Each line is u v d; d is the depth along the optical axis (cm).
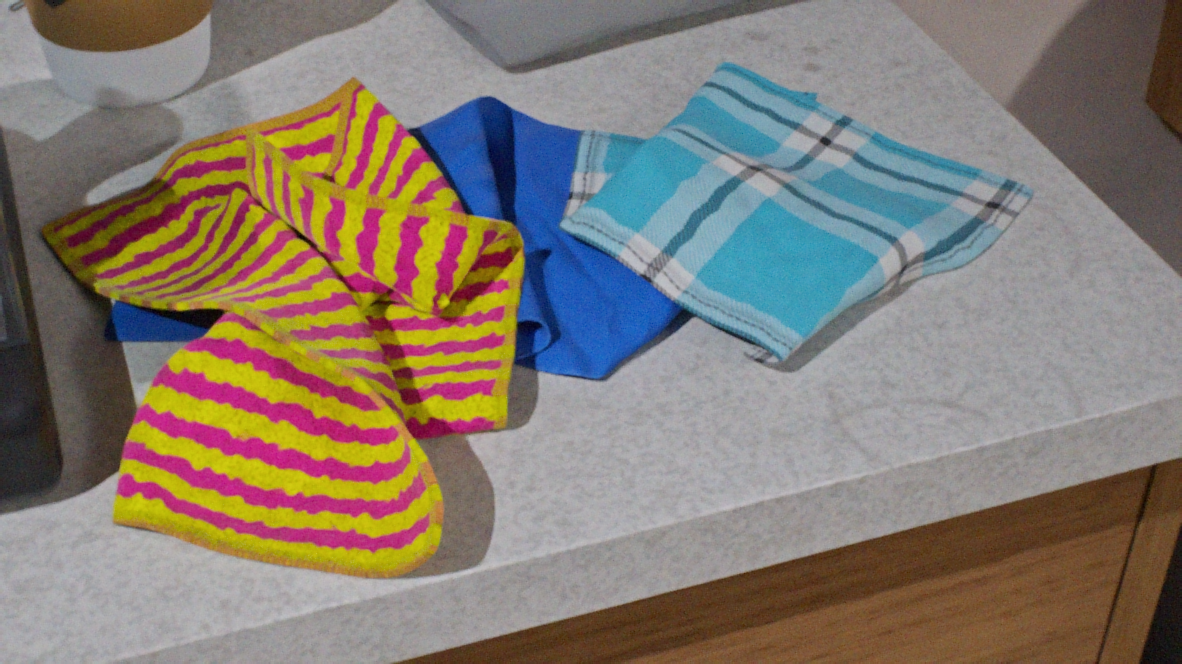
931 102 66.4
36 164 62.4
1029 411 52.3
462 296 55.1
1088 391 53.1
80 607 45.7
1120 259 58.5
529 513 48.7
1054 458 52.7
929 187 61.5
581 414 52.0
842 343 54.8
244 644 45.6
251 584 46.5
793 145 62.8
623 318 54.0
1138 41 105.8
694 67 68.3
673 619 54.2
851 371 53.7
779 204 56.6
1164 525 60.3
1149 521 59.9
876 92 66.9
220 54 68.7
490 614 48.2
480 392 50.9
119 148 63.3
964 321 55.8
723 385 53.1
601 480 49.8
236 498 48.4
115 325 54.9
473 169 58.1
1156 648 112.7
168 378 49.8
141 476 48.2
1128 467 54.3
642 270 54.5
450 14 70.8
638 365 53.9
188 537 46.8
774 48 69.5
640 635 54.1
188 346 49.8
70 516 48.4
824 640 57.5
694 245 55.0
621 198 55.5
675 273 54.6
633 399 52.6
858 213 57.0
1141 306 56.5
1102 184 111.9
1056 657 62.8
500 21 68.0
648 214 55.2
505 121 63.4
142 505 47.4
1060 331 55.4
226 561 47.1
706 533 49.3
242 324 50.2
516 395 52.7
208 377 49.4
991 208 60.5
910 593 57.6
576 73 67.8
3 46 69.1
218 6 71.9
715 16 71.6
